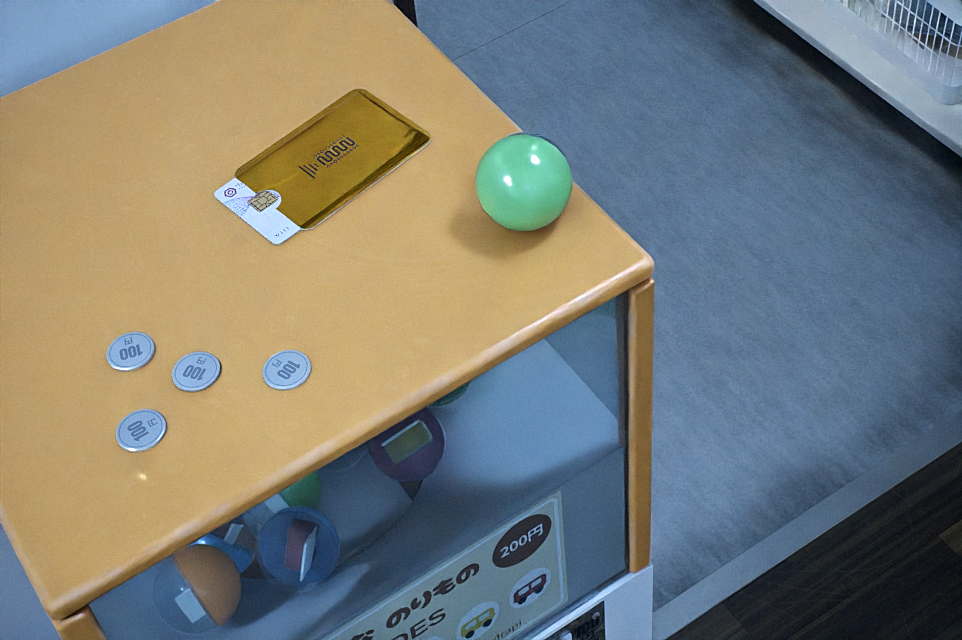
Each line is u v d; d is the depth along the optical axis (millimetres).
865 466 2276
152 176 773
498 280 706
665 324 2489
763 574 2171
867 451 2293
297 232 738
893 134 2734
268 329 698
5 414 678
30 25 881
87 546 629
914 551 2176
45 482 652
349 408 664
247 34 842
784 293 2511
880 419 2330
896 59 2635
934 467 2265
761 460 2298
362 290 709
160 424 665
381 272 715
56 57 904
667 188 2695
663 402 2385
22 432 671
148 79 823
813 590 2148
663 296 2529
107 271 731
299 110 797
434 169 759
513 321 688
